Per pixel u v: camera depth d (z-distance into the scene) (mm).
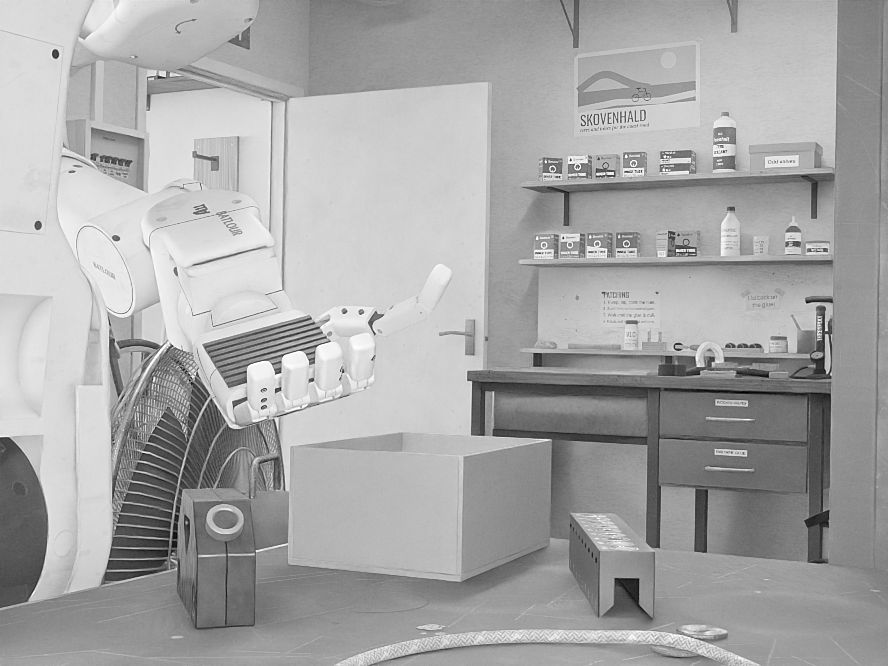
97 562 853
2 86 771
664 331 5028
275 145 5815
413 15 5613
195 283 831
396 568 779
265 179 5976
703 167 4987
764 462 4219
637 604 705
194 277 829
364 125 5551
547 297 5266
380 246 5506
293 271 5704
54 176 813
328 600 701
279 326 823
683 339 4991
